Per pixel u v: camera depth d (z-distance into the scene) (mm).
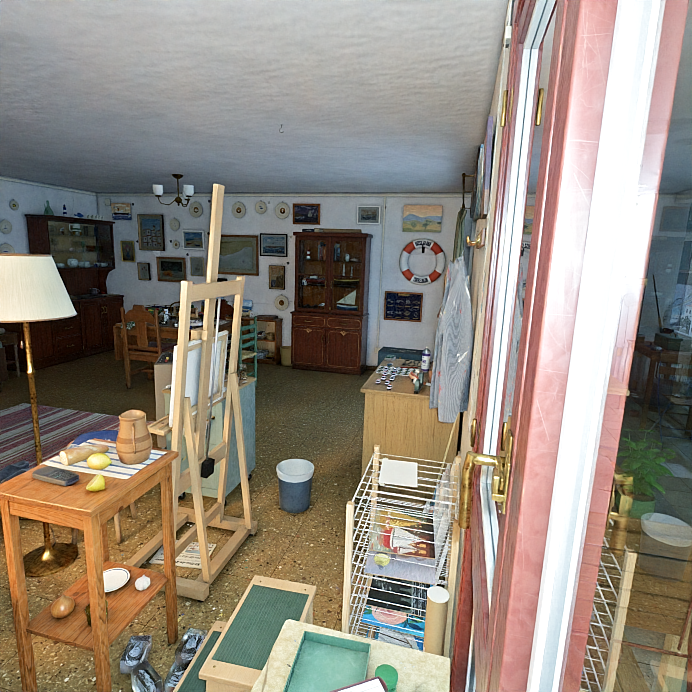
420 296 6203
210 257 2108
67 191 6693
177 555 2254
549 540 456
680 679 1354
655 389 4591
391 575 1555
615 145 374
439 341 2092
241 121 2953
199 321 5450
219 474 2868
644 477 1359
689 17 1529
